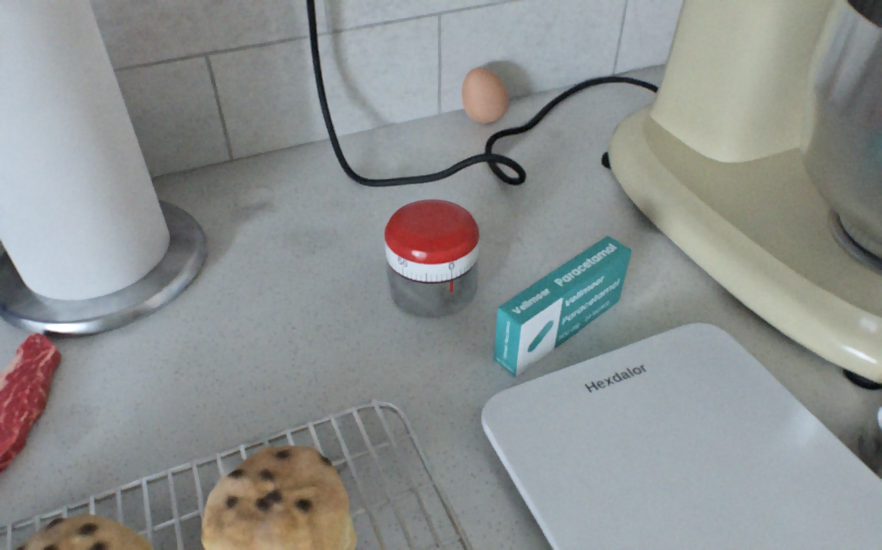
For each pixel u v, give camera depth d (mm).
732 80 497
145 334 447
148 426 393
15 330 450
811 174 424
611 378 394
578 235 520
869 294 419
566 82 698
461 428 391
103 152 407
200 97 555
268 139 603
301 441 385
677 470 349
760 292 436
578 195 559
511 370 416
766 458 354
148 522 330
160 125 556
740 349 410
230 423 394
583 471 349
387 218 538
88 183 407
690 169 523
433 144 620
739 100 502
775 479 345
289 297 472
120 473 370
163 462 375
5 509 355
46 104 369
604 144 618
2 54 344
